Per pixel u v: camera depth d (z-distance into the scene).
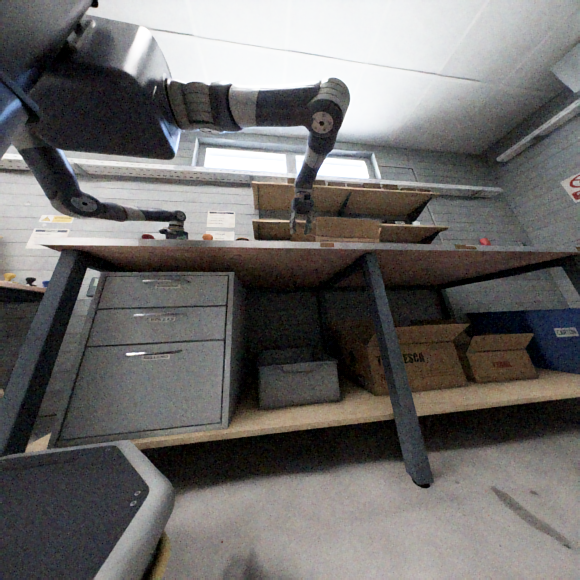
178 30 1.182
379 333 0.587
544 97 1.630
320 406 0.599
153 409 0.486
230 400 0.531
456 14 1.162
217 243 0.560
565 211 1.579
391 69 1.405
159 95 0.407
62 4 0.283
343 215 1.617
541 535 0.344
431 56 1.346
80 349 0.513
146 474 0.273
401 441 0.500
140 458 0.309
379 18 1.165
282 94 0.402
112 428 0.463
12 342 1.014
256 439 0.662
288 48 1.279
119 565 0.170
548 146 1.664
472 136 1.960
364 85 1.497
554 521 0.366
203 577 0.305
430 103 1.641
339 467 0.521
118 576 0.164
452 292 1.480
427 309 1.396
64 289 0.501
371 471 0.503
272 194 1.349
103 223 1.319
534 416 0.738
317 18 1.156
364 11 1.137
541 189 1.712
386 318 0.584
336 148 1.918
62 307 0.495
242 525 0.381
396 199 1.462
